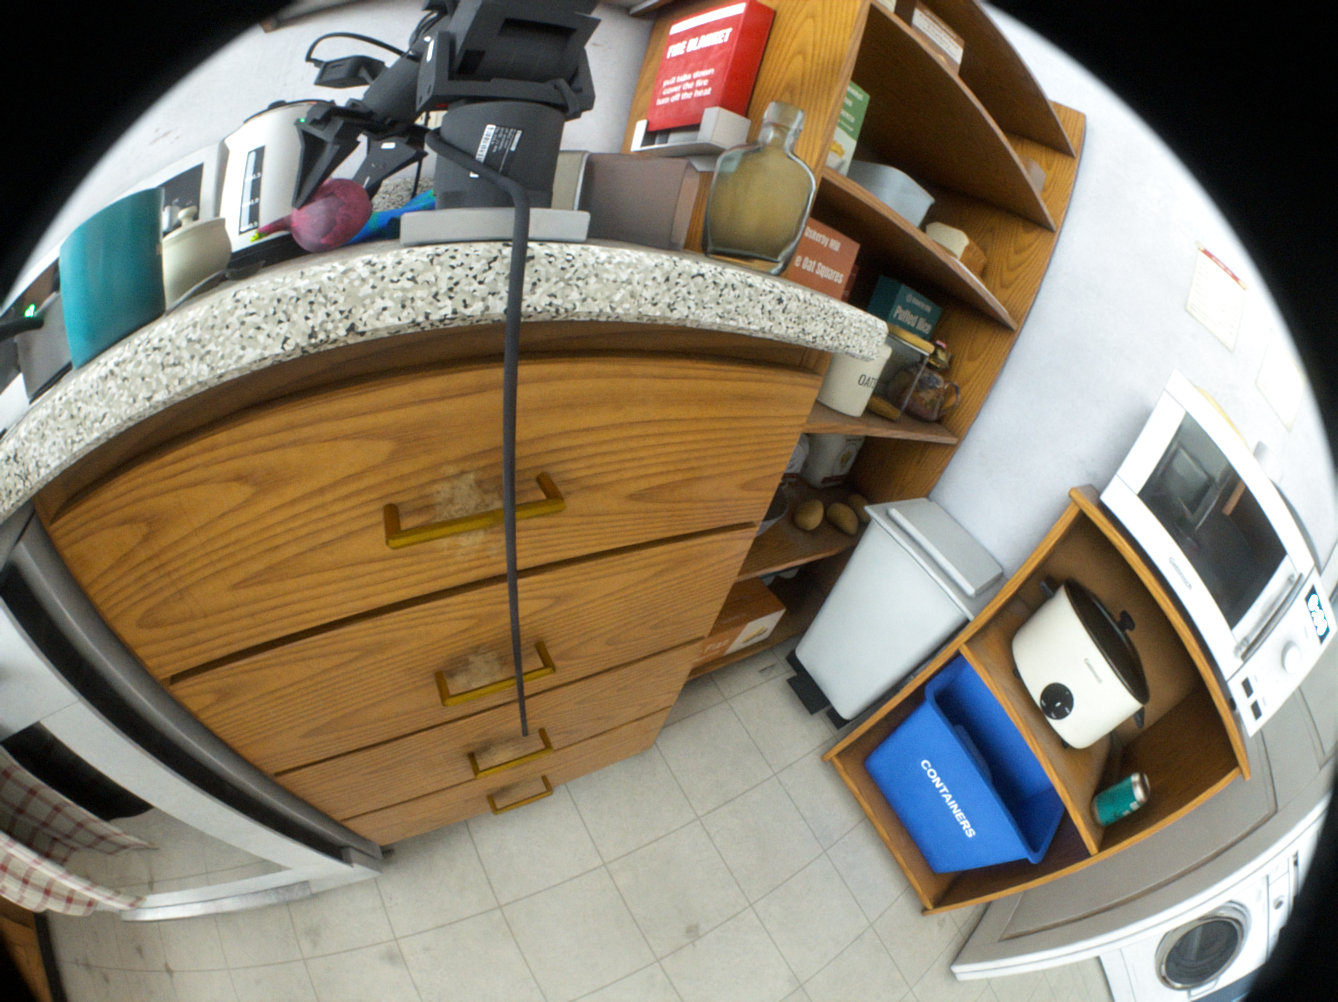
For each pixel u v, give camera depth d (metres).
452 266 0.123
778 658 1.217
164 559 0.143
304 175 0.127
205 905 0.372
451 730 0.435
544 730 0.534
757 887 0.802
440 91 0.067
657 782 0.927
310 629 0.256
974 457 0.826
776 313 0.206
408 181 0.343
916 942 0.725
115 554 0.116
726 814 0.902
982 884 0.664
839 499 1.088
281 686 0.263
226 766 0.283
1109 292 0.321
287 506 0.179
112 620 0.132
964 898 0.672
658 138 0.336
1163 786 0.318
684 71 0.218
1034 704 0.571
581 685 0.496
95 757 0.127
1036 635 0.565
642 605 0.428
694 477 0.324
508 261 0.132
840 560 1.277
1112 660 0.410
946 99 0.154
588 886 0.757
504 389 0.157
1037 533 0.731
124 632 0.143
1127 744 0.542
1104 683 0.425
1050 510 0.683
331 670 0.283
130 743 0.151
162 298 0.090
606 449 0.266
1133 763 0.467
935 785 0.770
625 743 0.740
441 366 0.180
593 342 0.222
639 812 0.876
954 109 0.168
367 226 0.258
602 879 0.771
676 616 0.479
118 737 0.139
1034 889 0.652
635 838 0.838
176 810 0.217
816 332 0.228
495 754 0.531
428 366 0.179
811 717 1.106
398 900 0.652
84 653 0.121
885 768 0.909
